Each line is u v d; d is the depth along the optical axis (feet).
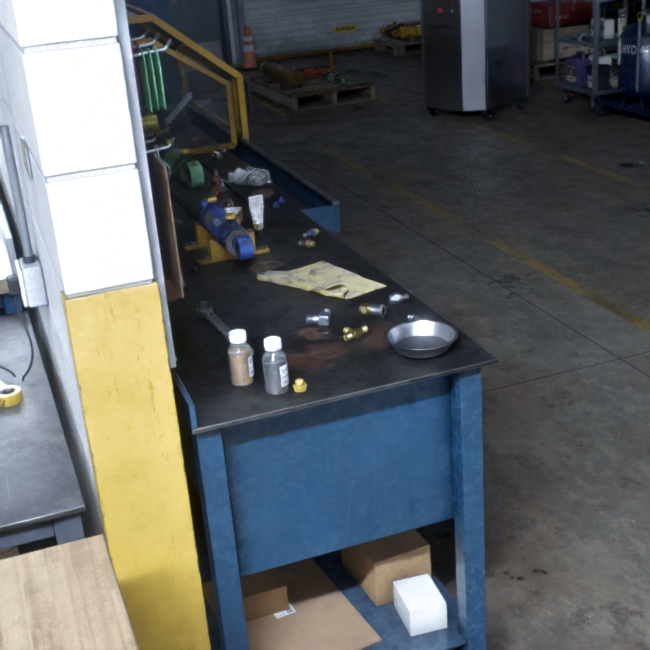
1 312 9.719
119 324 5.819
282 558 7.152
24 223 7.423
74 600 5.043
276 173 12.928
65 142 5.399
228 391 6.738
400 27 38.415
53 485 6.454
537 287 16.092
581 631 8.782
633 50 25.434
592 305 15.271
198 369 7.086
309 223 9.984
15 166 7.280
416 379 6.721
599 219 18.952
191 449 7.992
